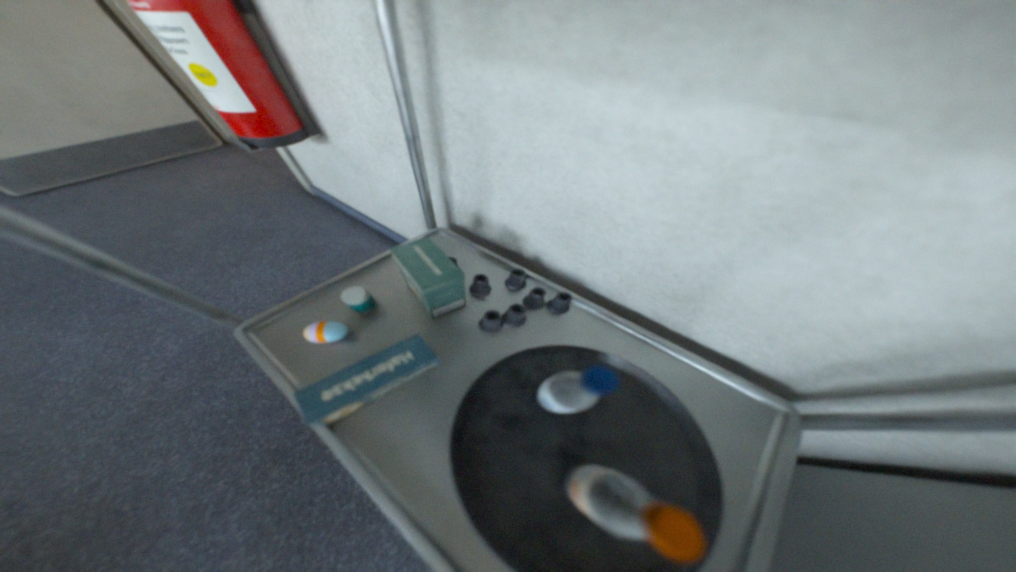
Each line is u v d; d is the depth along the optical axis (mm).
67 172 1242
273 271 939
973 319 250
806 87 212
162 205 1181
